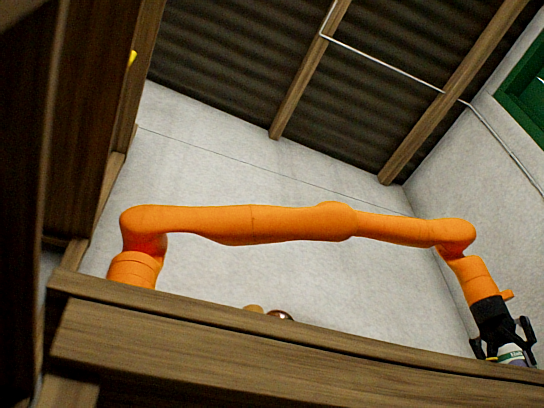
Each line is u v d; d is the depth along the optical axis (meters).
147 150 1.436
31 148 0.358
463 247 0.937
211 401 0.661
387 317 1.304
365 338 0.593
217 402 0.664
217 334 0.505
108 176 1.188
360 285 1.366
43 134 0.350
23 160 0.366
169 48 1.732
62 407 0.393
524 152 1.391
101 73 0.724
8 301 0.510
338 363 0.548
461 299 1.480
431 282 1.544
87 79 0.730
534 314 1.176
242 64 1.753
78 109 0.770
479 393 0.607
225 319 0.520
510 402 0.617
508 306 1.278
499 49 1.615
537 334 1.144
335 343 0.564
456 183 1.684
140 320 0.478
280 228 0.842
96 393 0.419
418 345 1.267
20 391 0.691
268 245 1.325
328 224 0.855
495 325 0.830
